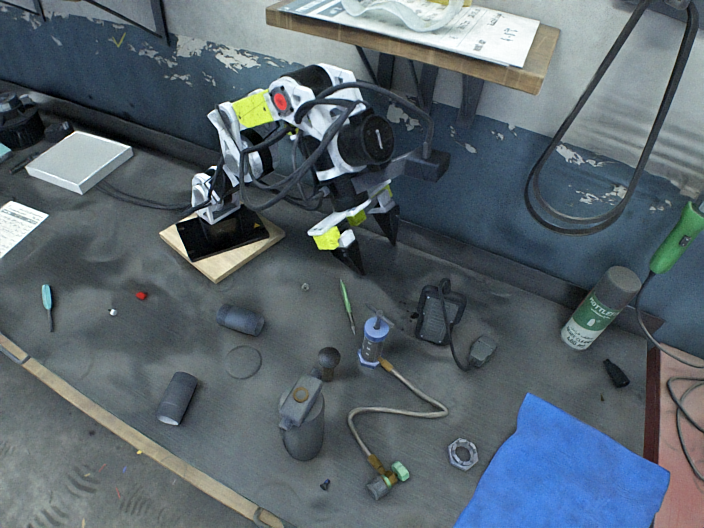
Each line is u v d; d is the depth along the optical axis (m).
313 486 0.623
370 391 0.733
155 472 1.413
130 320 0.790
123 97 1.092
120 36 0.943
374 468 0.636
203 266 0.870
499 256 0.882
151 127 1.127
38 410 1.507
